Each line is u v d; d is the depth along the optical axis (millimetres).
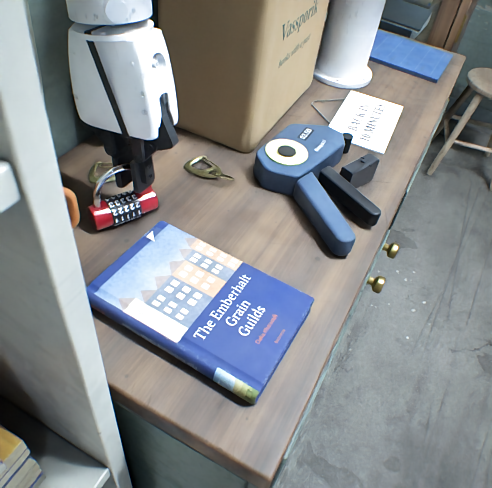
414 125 804
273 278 496
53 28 539
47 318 273
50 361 322
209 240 556
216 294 473
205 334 438
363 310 1625
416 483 1233
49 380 353
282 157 629
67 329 270
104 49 419
